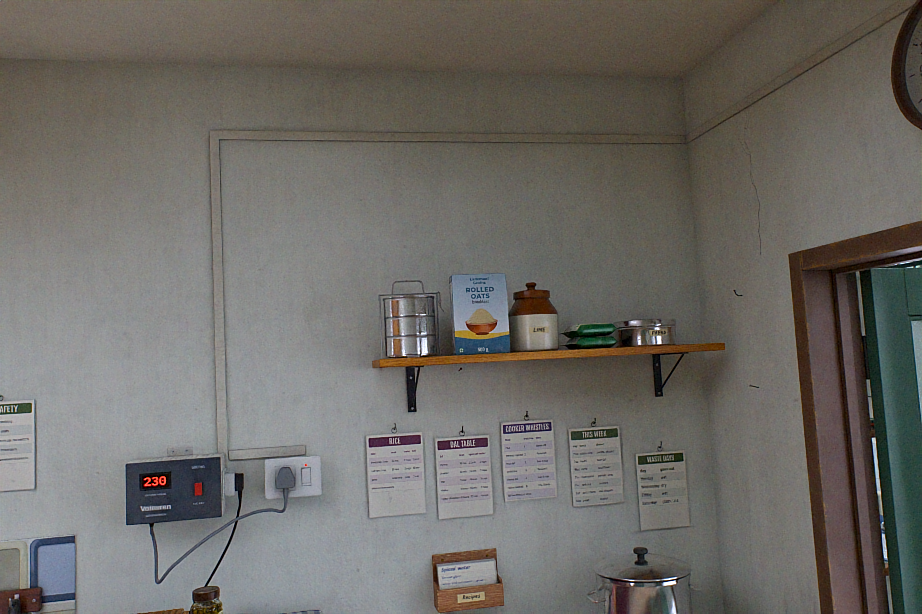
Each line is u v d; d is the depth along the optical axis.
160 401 1.894
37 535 1.813
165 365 1.904
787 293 1.807
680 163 2.235
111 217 1.910
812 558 1.753
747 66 1.936
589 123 2.190
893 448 1.702
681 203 2.224
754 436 1.961
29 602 1.776
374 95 2.072
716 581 2.140
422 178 2.077
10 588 1.787
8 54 1.876
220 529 1.804
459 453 2.023
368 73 2.074
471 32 1.881
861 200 1.561
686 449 2.158
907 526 1.693
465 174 2.103
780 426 1.852
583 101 2.192
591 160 2.181
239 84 2.003
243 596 1.891
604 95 2.207
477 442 2.035
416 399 2.020
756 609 1.981
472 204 2.099
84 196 1.902
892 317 1.735
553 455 2.074
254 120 2.002
